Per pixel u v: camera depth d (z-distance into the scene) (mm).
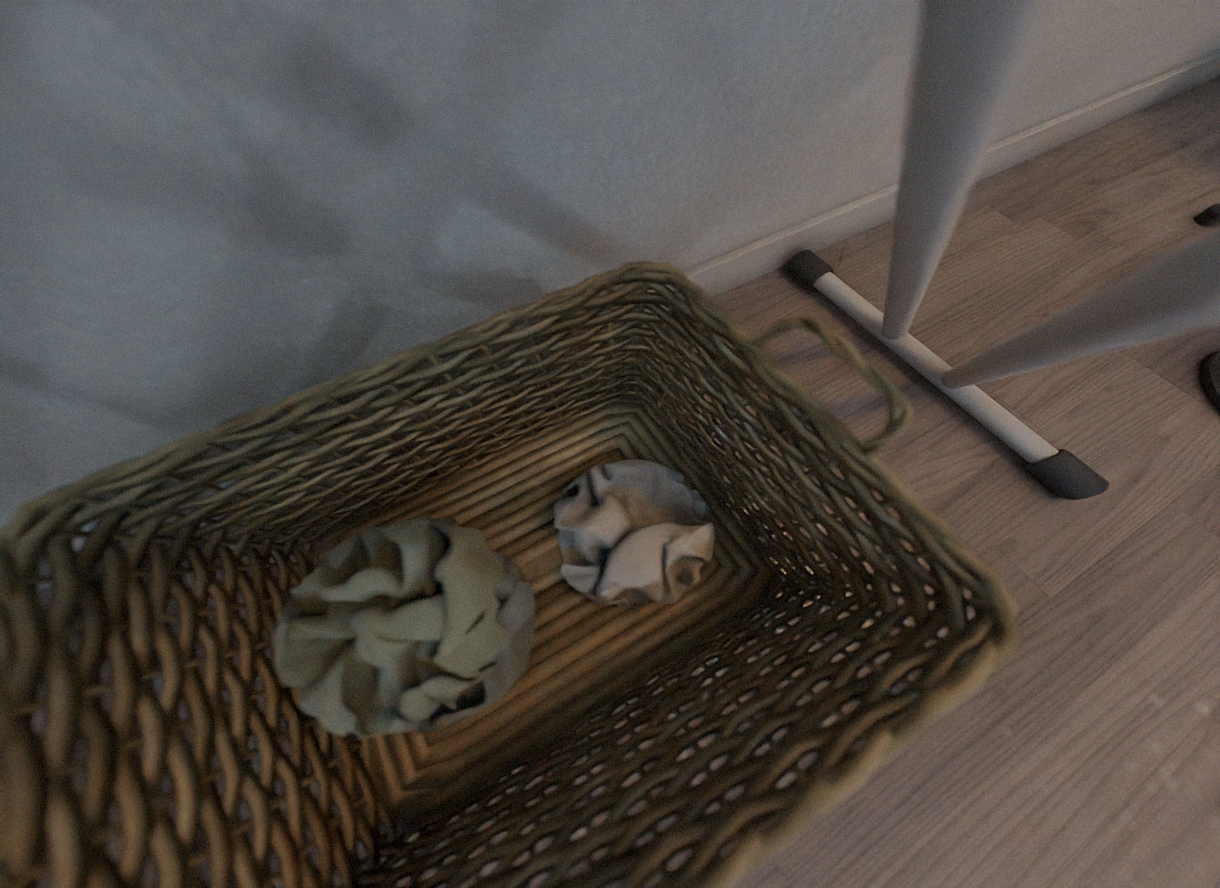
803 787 157
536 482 399
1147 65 583
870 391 453
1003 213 590
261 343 267
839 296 485
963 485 402
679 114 272
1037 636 341
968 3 80
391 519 383
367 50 171
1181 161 645
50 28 130
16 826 153
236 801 217
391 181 220
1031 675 328
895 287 272
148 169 169
